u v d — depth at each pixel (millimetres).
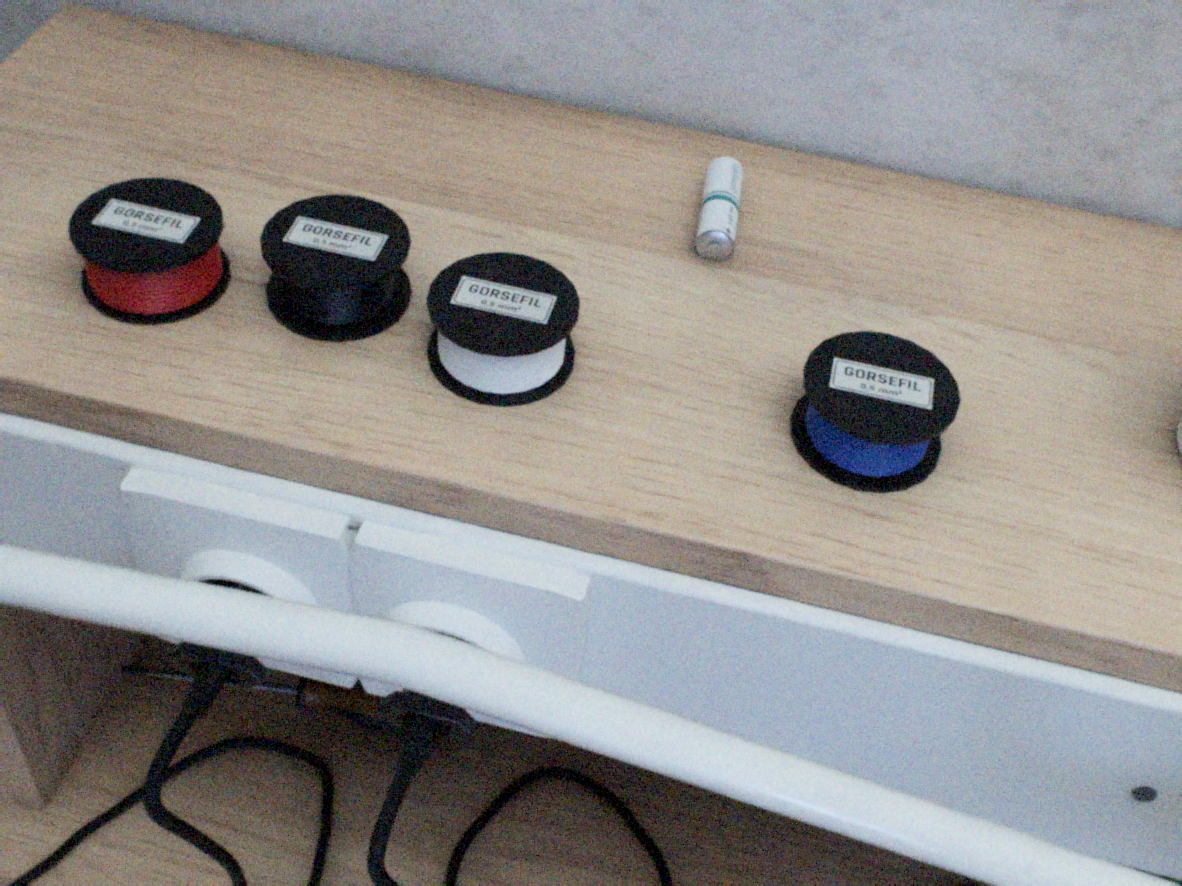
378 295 456
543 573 421
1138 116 516
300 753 708
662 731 299
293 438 421
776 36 528
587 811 705
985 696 419
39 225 482
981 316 491
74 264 469
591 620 439
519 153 537
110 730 714
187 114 537
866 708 437
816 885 687
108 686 723
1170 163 527
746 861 693
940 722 433
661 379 454
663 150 547
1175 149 522
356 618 304
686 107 559
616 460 426
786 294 490
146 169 510
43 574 312
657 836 699
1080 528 423
